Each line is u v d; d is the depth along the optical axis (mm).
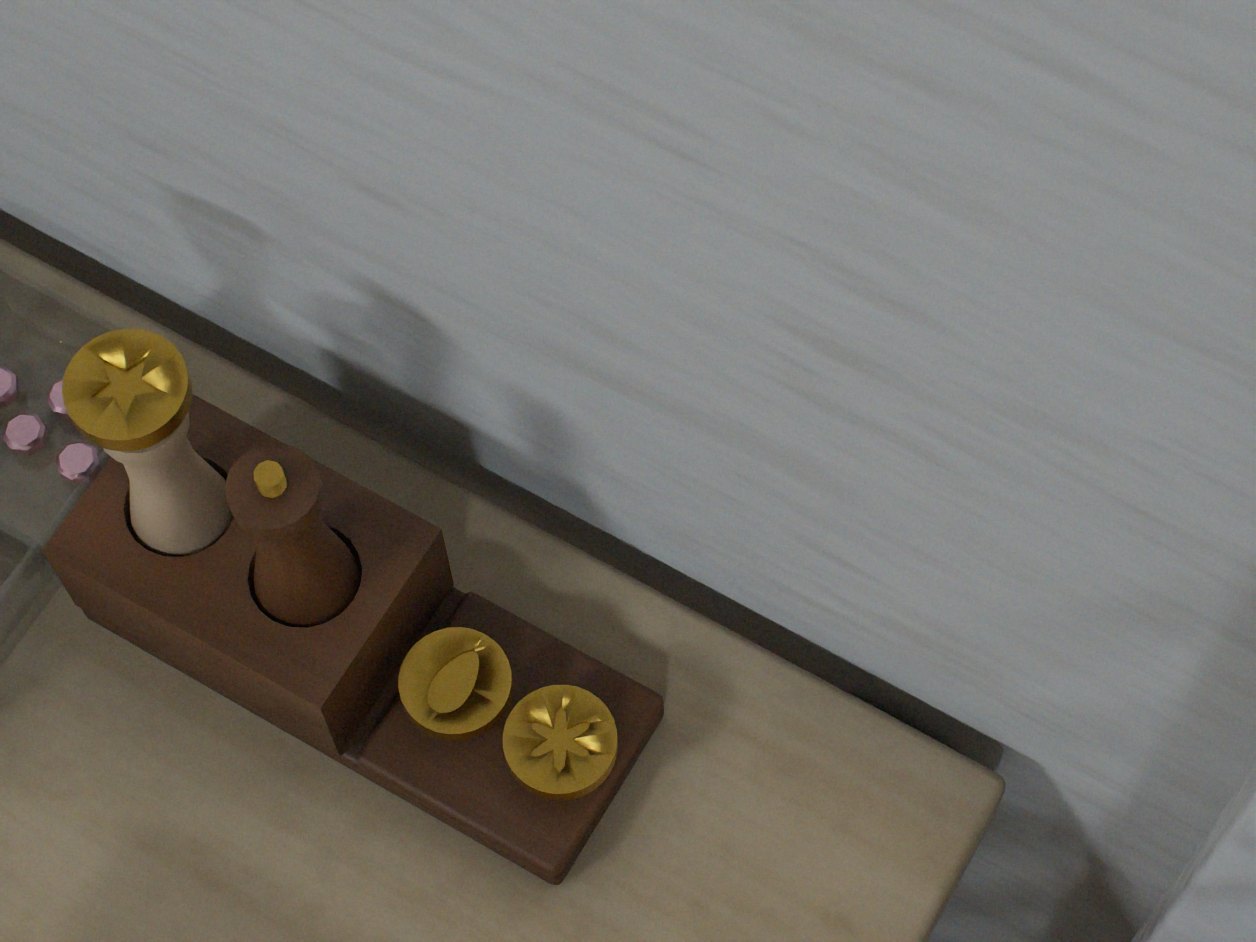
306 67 454
